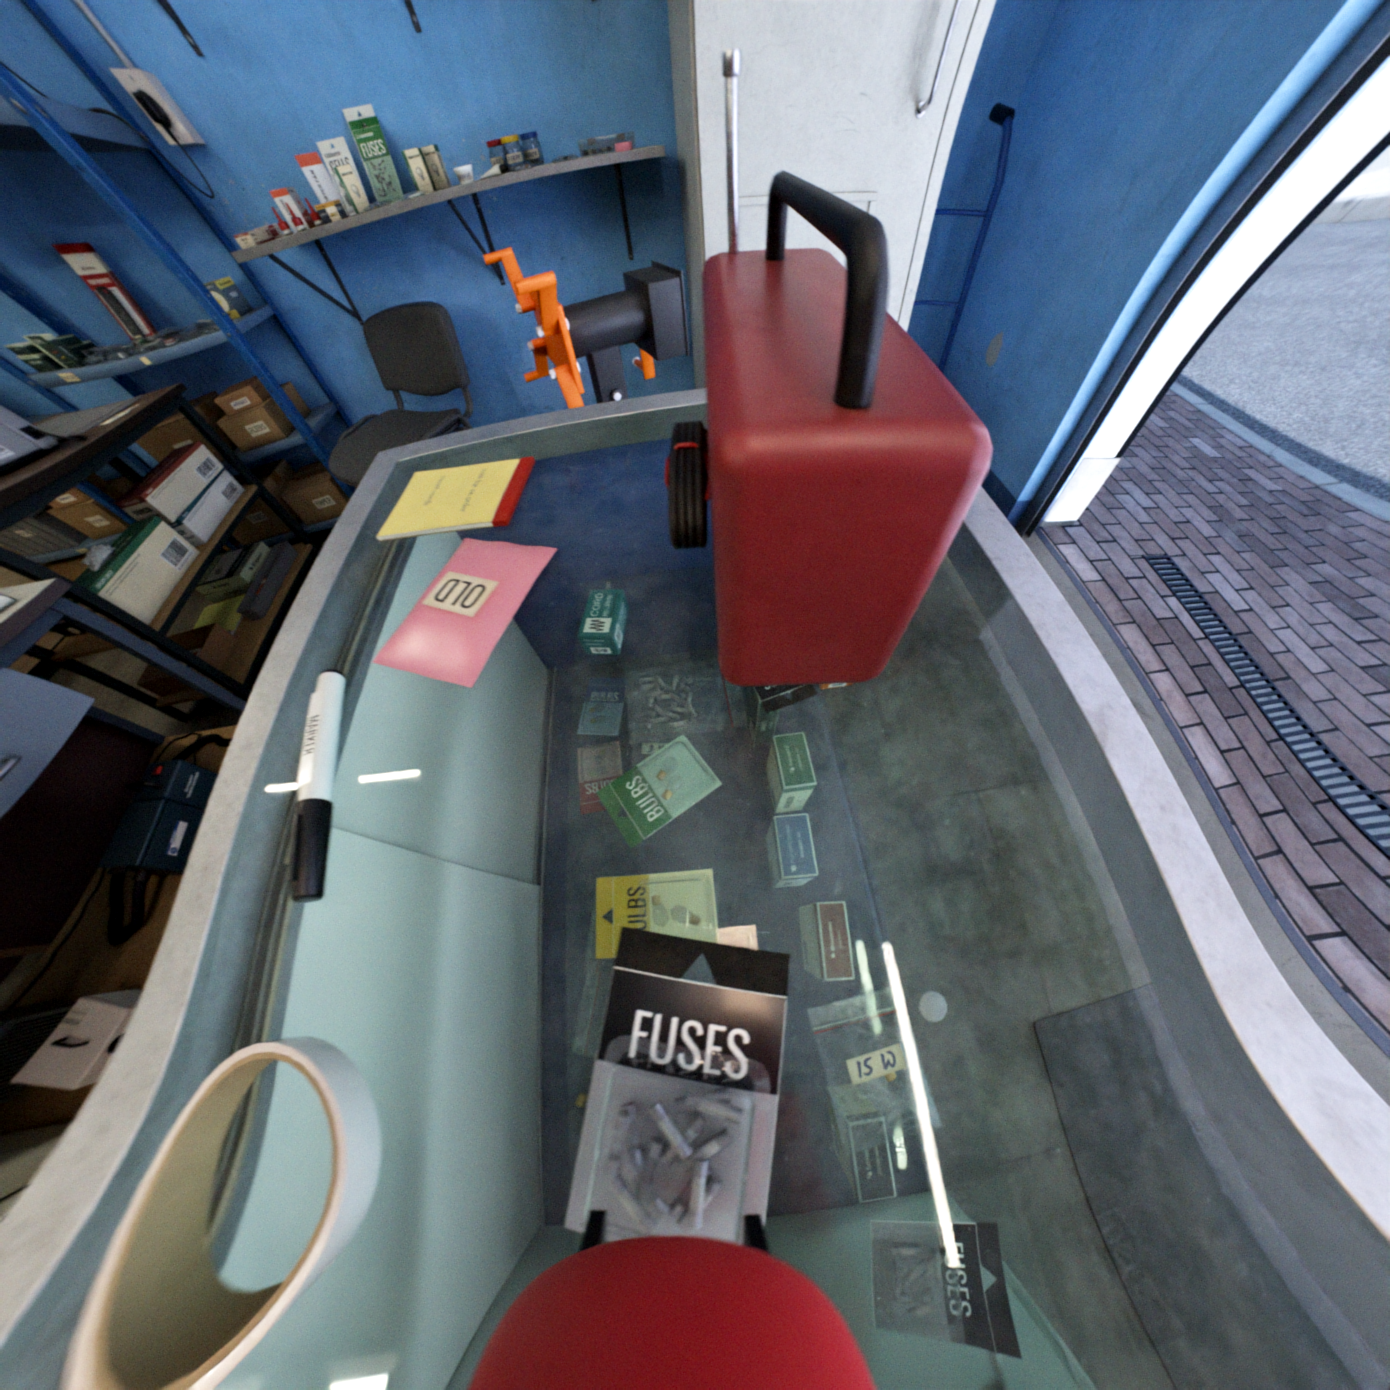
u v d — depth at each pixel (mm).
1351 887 830
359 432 1435
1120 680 1188
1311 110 620
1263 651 1189
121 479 1528
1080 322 992
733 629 172
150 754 1147
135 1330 104
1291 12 611
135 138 879
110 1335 103
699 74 648
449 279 1284
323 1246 106
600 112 964
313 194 1009
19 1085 691
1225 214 699
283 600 1536
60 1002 759
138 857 789
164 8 800
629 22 843
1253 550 1429
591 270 1337
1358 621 1216
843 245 87
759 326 145
